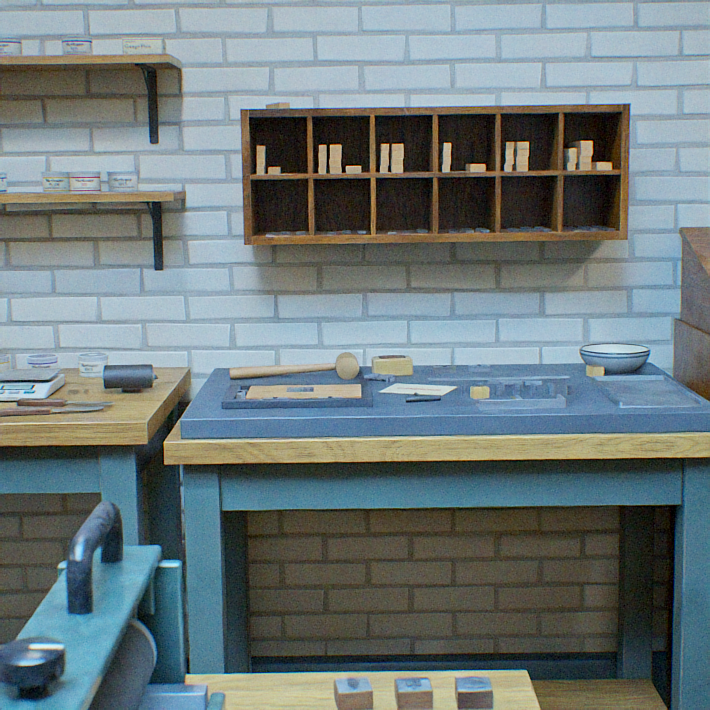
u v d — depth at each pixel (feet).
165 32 9.770
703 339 9.197
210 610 8.222
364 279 10.051
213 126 9.882
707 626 8.243
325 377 9.469
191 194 9.953
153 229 9.967
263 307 10.085
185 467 8.083
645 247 10.021
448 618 10.466
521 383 9.053
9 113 9.853
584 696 9.789
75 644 3.260
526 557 10.396
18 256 10.018
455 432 8.019
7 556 10.378
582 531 10.365
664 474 8.145
